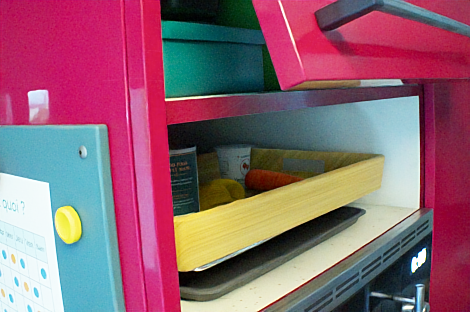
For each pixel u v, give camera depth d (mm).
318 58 308
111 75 369
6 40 469
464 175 1002
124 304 393
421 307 687
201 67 531
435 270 876
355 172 716
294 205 604
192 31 511
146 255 370
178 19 853
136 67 350
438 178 854
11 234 485
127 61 356
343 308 590
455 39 589
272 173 792
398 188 863
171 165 531
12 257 492
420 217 791
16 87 465
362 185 741
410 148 840
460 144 965
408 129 838
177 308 377
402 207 858
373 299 659
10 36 463
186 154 539
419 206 842
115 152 377
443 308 946
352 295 610
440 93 849
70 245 414
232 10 718
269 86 728
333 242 695
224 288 510
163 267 365
